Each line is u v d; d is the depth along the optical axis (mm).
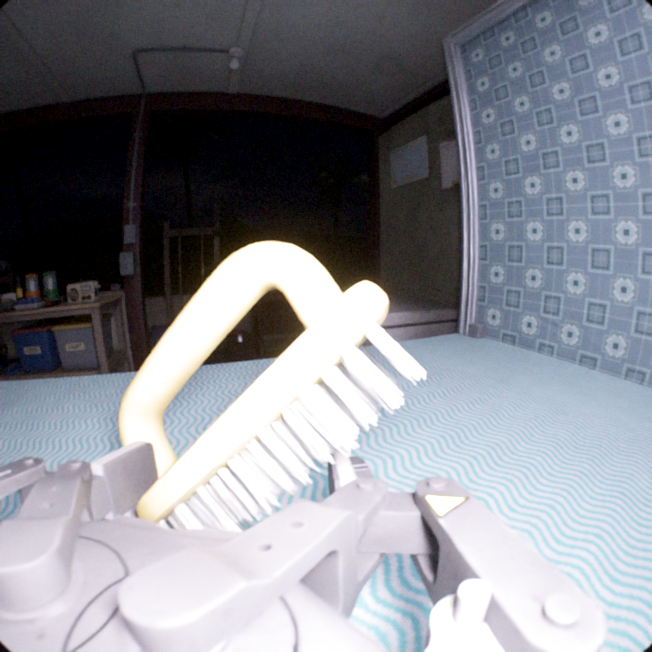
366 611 113
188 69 1188
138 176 1450
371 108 1866
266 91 1593
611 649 52
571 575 101
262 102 1650
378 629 100
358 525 52
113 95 1218
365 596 123
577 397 346
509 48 449
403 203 1872
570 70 342
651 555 87
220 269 105
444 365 537
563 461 217
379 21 902
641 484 148
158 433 124
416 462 260
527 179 544
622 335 382
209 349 119
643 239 319
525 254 594
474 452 264
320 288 97
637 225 325
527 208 564
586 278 452
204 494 91
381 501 63
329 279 102
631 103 262
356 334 84
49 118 1060
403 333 1230
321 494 221
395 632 97
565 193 460
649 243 310
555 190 482
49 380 389
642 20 177
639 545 98
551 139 452
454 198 1441
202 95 1477
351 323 82
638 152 284
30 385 354
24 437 219
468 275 737
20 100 865
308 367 82
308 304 96
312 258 104
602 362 426
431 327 1290
